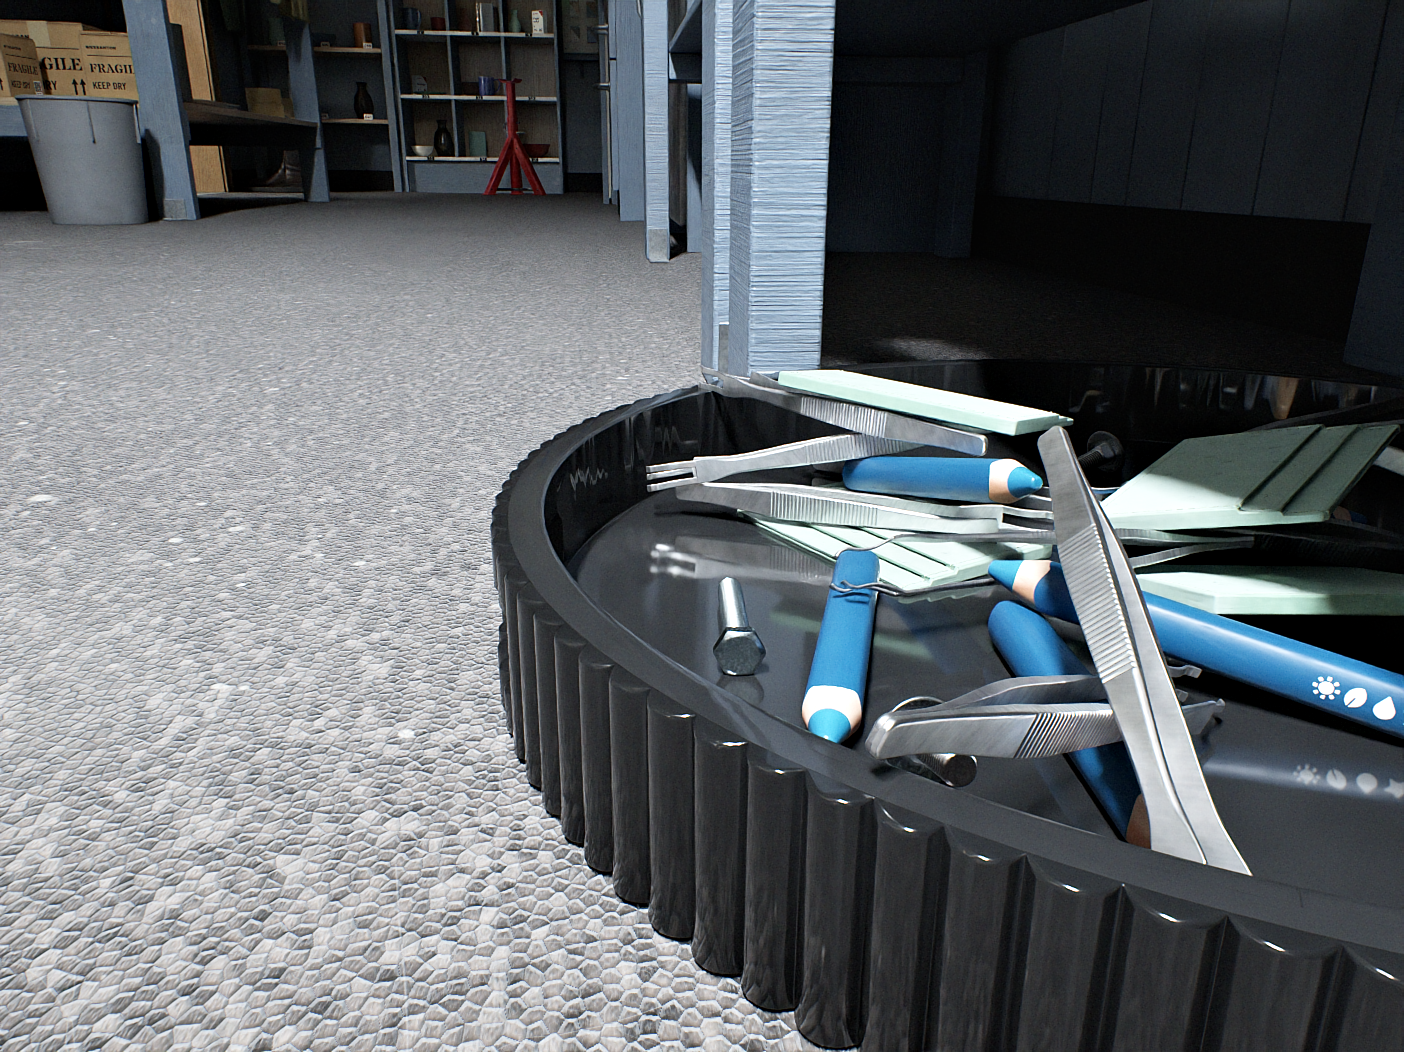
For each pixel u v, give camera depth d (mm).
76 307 1115
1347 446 359
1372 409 476
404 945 213
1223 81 1126
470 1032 192
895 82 1691
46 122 2363
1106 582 228
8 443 585
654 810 206
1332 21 962
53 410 662
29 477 523
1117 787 224
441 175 5426
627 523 416
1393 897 210
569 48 5562
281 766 275
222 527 454
